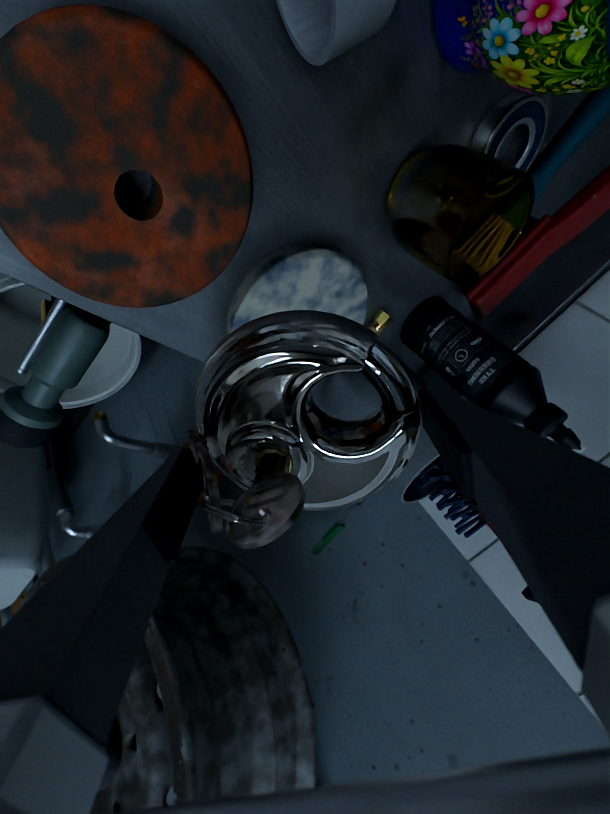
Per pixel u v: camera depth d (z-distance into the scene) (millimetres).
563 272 447
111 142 174
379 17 172
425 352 409
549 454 66
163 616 350
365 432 111
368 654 496
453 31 224
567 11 169
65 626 62
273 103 218
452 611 450
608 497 55
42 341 276
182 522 96
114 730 385
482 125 292
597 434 401
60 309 266
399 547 504
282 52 203
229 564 477
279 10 189
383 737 463
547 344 449
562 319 445
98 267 208
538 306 455
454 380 387
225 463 117
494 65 213
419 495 417
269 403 103
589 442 404
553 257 457
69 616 64
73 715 55
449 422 85
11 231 179
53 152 167
